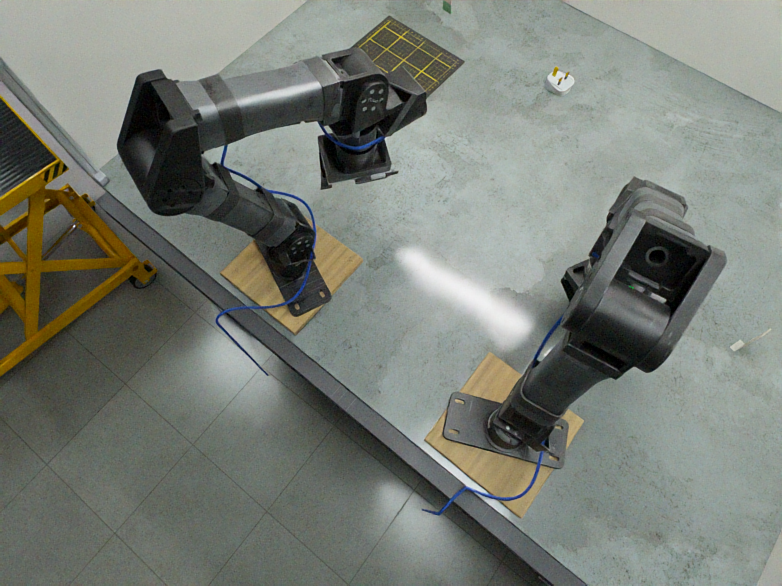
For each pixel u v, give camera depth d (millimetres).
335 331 864
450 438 775
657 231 438
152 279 1690
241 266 898
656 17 1069
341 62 592
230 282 893
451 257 919
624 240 436
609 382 831
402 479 1464
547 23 1150
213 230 940
